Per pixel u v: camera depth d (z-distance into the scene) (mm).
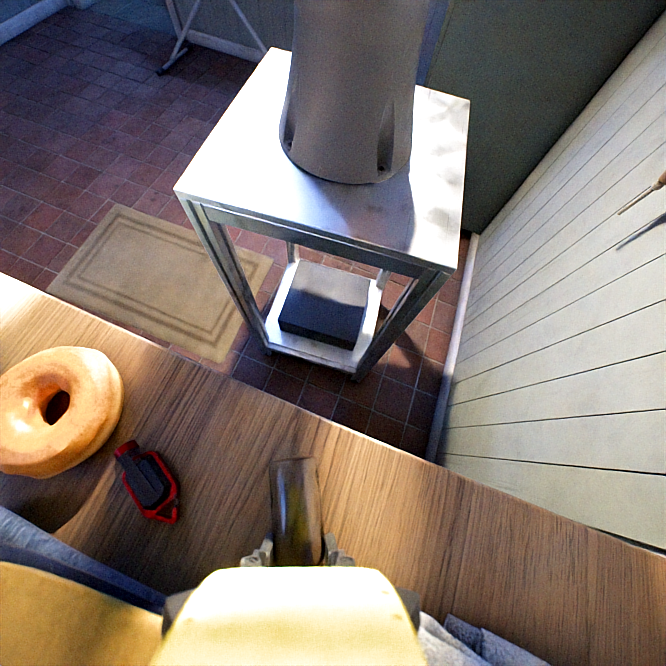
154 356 257
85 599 146
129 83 1780
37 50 1839
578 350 566
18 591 145
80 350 221
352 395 1164
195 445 233
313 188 418
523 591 214
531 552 225
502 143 1042
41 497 209
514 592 214
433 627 184
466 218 1389
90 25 1999
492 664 176
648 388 410
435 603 207
